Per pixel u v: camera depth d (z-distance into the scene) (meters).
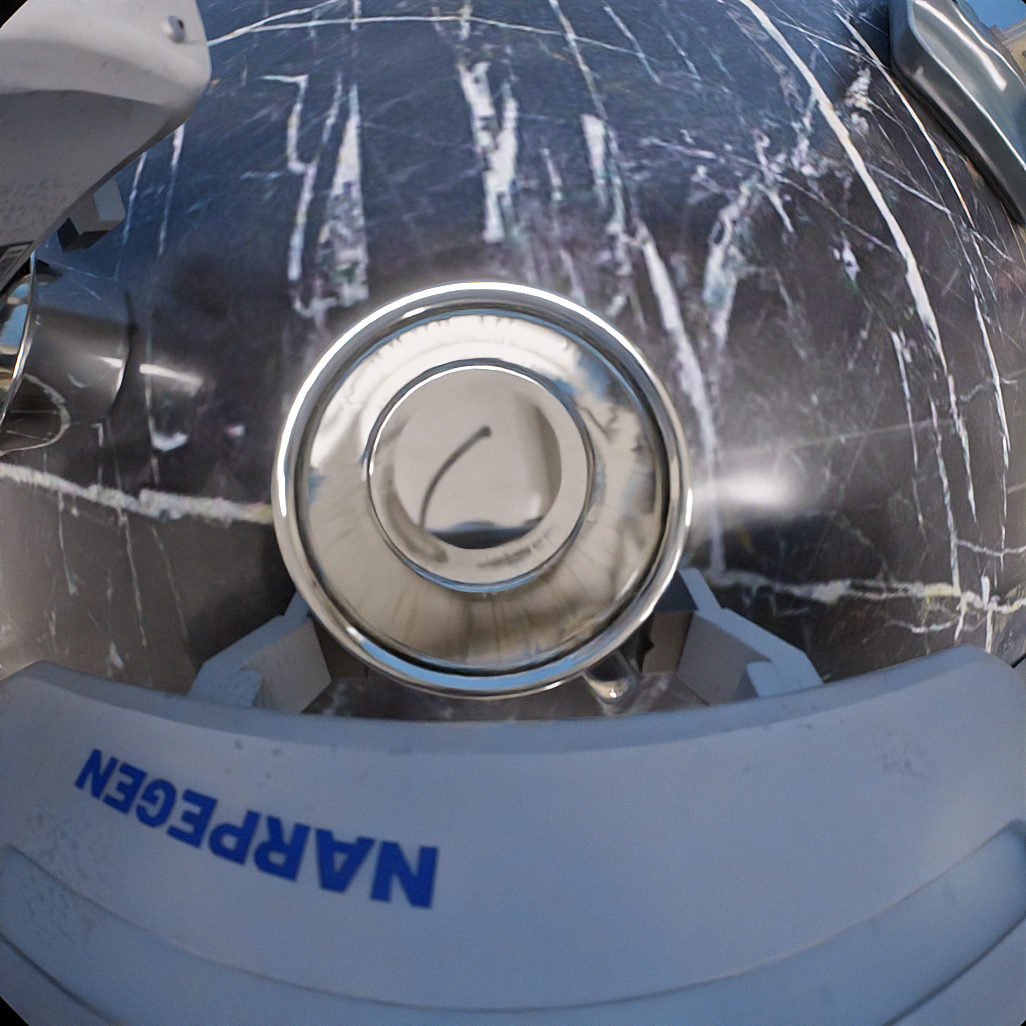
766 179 0.125
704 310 0.129
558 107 0.115
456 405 0.125
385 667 0.078
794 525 0.142
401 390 0.120
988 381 0.147
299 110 0.106
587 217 0.122
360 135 0.110
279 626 0.084
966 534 0.155
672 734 0.056
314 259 0.116
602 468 0.120
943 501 0.150
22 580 0.114
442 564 0.130
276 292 0.116
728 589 0.142
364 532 0.112
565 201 0.121
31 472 0.110
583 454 0.130
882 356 0.138
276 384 0.120
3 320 0.079
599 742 0.055
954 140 0.128
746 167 0.123
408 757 0.052
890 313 0.136
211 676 0.069
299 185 0.111
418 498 0.127
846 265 0.132
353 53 0.103
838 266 0.131
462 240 0.120
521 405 0.127
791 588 0.145
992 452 0.152
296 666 0.086
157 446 0.117
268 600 0.127
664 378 0.131
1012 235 0.140
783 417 0.136
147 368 0.113
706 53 0.114
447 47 0.107
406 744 0.054
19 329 0.090
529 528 0.132
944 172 0.130
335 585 0.081
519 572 0.133
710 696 0.091
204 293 0.113
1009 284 0.143
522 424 0.128
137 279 0.108
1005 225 0.138
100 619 0.121
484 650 0.091
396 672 0.079
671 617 0.092
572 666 0.082
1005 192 0.124
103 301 0.092
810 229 0.129
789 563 0.143
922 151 0.128
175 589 0.124
